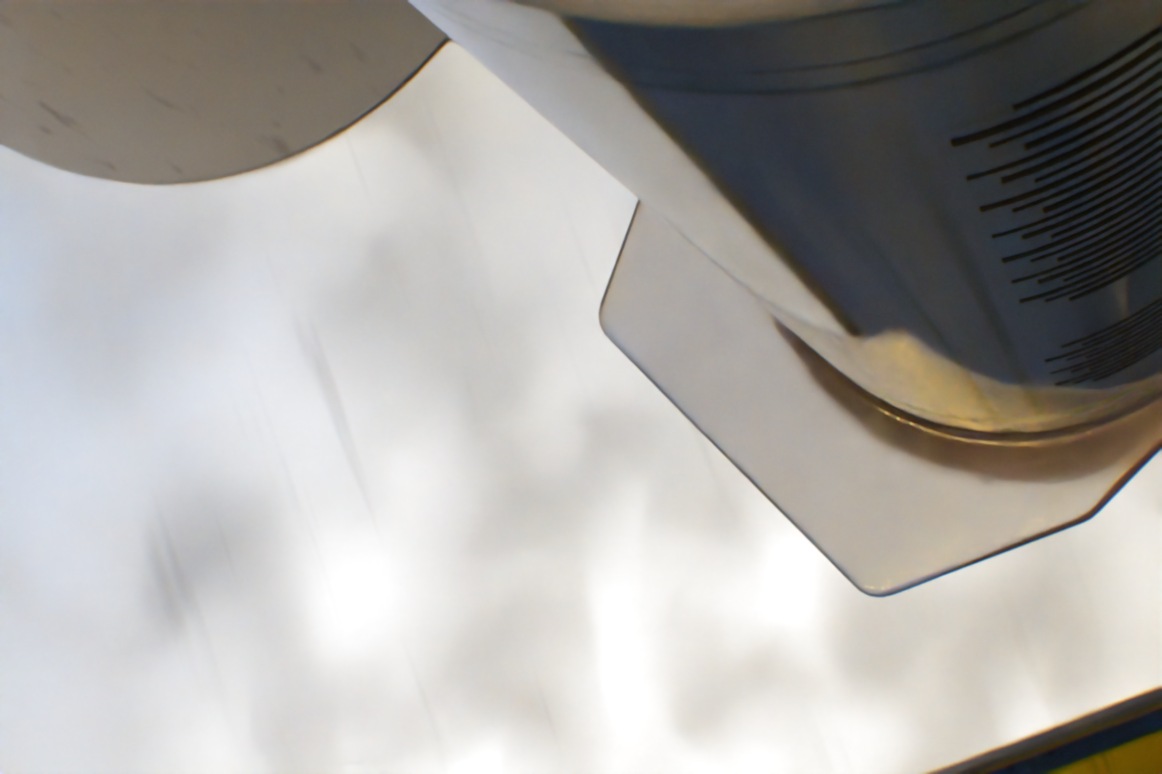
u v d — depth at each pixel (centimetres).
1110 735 134.7
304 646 56.4
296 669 56.4
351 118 57.1
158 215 58.3
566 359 55.5
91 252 58.7
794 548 53.8
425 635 55.7
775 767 53.5
